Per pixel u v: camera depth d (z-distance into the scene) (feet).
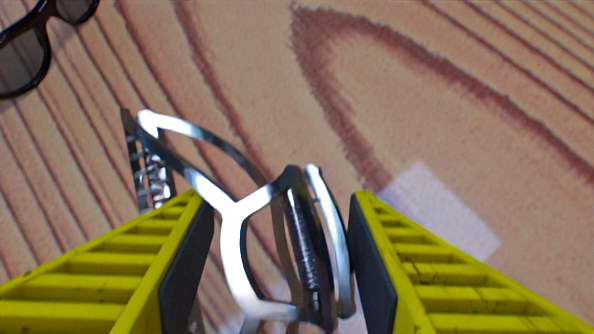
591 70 1.035
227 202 0.349
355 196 0.385
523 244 0.879
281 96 1.015
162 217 0.329
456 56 1.053
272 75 1.037
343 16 1.102
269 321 0.828
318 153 0.959
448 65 1.043
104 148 0.968
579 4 1.111
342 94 1.015
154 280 0.235
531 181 0.930
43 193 0.929
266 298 0.345
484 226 0.894
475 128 0.979
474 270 0.262
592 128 0.976
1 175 0.946
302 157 0.956
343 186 0.929
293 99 1.011
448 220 0.899
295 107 1.003
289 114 0.996
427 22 1.092
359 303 0.839
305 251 0.349
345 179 0.935
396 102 1.006
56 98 1.018
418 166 0.945
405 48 1.063
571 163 0.945
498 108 0.998
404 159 0.952
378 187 0.928
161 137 0.471
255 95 1.016
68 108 1.007
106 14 1.111
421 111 0.996
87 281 0.232
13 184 0.937
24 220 0.907
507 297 0.235
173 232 0.293
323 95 1.015
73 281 0.232
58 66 1.052
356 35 1.079
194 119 0.994
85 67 1.050
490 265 0.864
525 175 0.935
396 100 1.008
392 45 1.067
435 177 0.935
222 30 1.088
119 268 0.254
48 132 0.984
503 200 0.914
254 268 0.866
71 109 1.006
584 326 0.211
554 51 1.056
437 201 0.915
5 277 0.863
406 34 1.079
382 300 0.258
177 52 1.064
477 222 0.897
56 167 0.952
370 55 1.056
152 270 0.245
